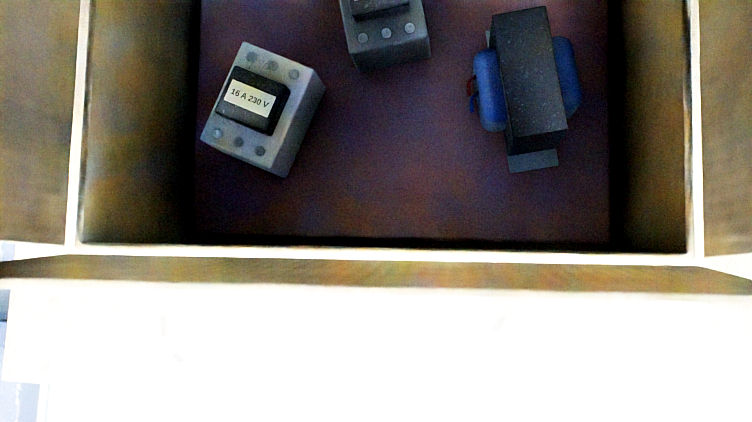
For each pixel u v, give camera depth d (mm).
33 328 541
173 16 506
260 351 523
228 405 722
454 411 506
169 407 728
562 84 441
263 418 718
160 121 486
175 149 512
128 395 733
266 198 504
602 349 501
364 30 463
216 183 509
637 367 497
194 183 510
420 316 515
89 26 398
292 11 516
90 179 396
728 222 328
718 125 340
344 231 497
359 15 453
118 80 427
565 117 429
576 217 483
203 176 510
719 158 338
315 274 281
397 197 496
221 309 529
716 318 496
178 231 519
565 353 503
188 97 535
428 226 492
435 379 509
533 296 238
